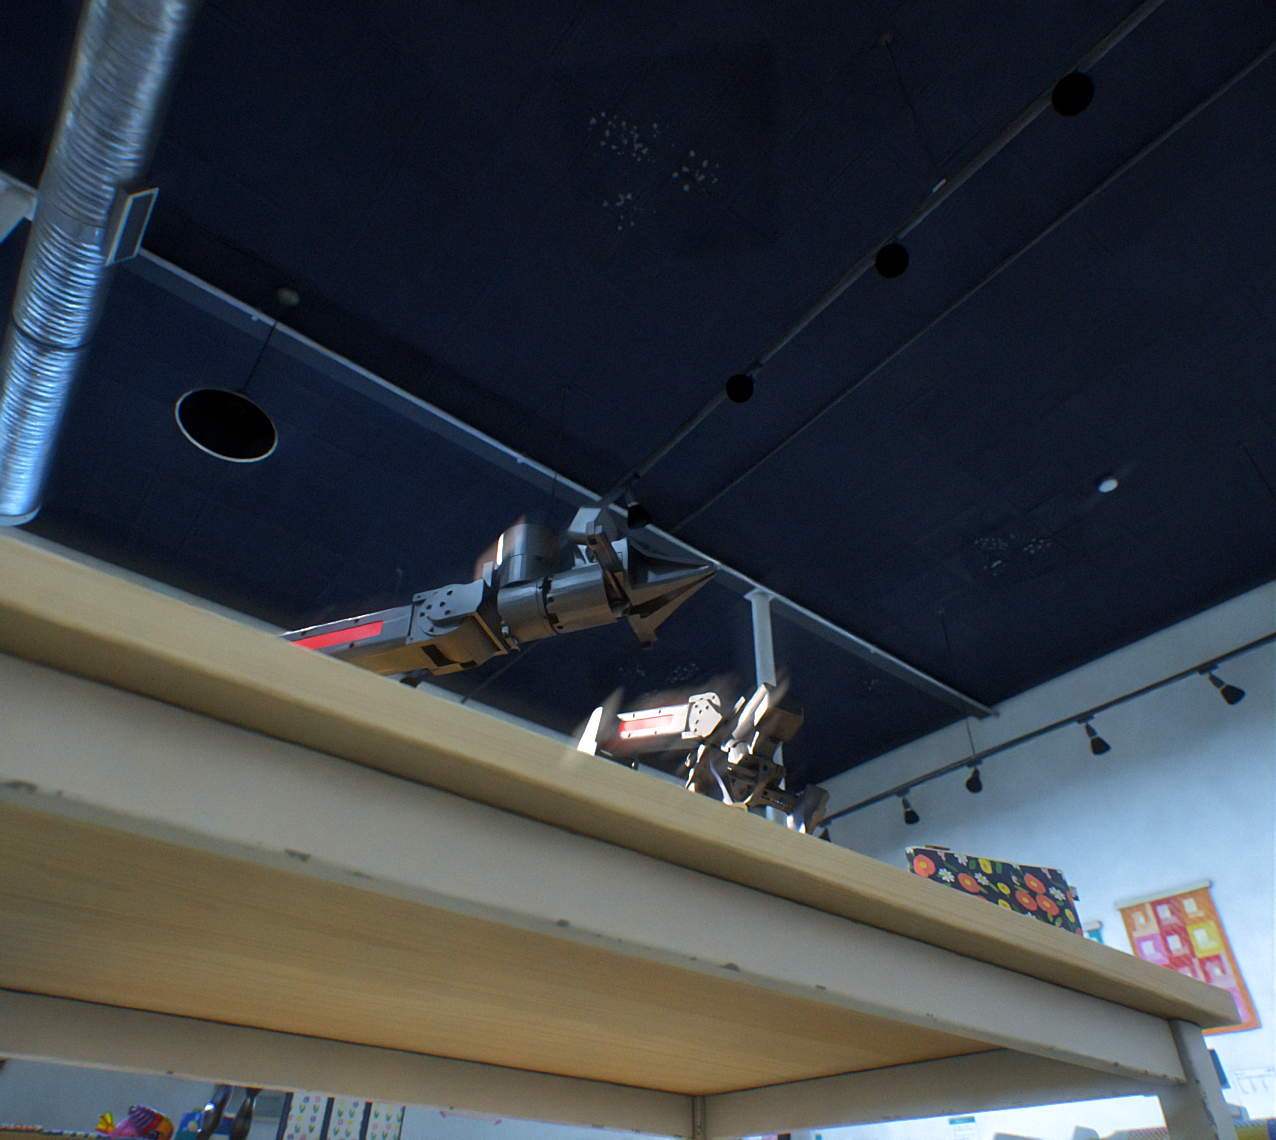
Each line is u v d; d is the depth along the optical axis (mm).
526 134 3567
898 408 4646
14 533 5574
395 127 3558
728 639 6387
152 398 4720
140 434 4931
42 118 3564
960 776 7013
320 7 3223
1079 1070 887
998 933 661
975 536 5432
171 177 3747
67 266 3119
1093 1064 740
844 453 4911
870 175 3665
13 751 356
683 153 3612
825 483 5101
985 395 4563
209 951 736
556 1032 956
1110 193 3700
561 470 5072
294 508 5387
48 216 2981
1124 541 5434
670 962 527
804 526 5400
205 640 389
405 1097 1032
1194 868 5397
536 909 470
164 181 3761
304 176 3729
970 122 3487
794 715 992
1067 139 3529
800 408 4663
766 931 566
